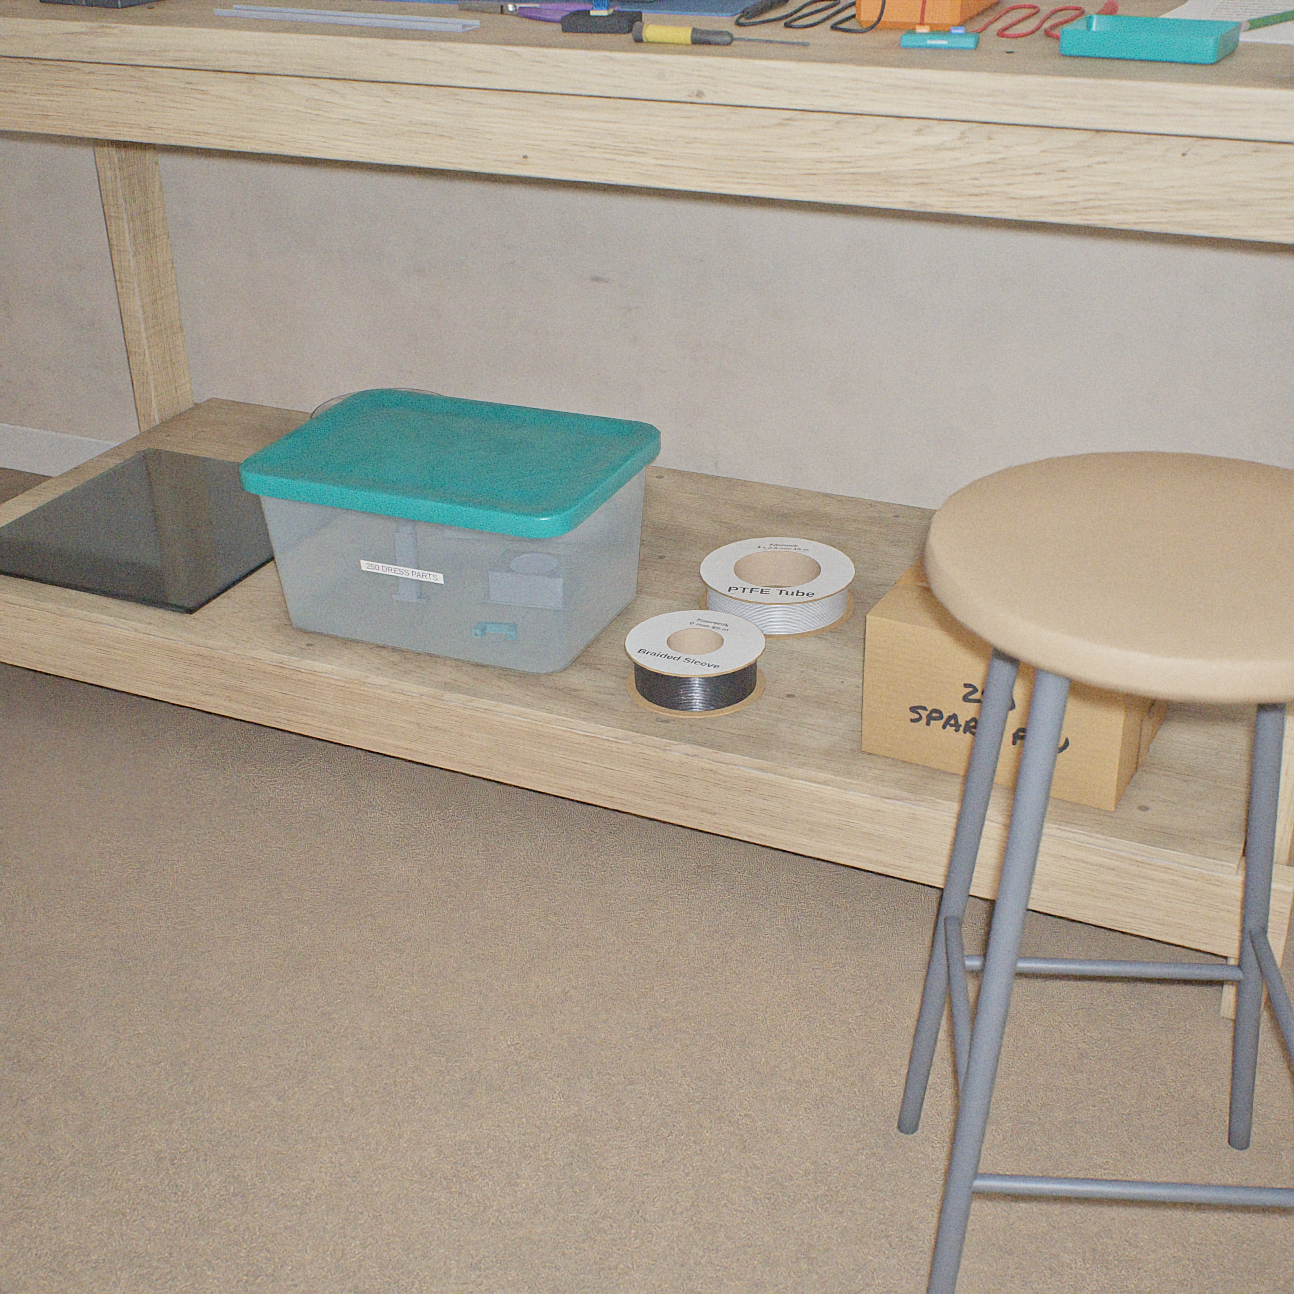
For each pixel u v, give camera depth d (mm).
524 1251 1462
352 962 1808
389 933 1850
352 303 2592
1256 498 1206
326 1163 1557
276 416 2662
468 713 1897
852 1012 1721
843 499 2333
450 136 1605
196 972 1800
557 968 1792
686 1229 1480
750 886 1910
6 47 1689
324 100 1645
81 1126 1605
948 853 1708
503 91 1562
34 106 1795
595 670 1930
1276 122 1238
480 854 1975
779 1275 1434
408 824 2032
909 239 2188
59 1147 1582
